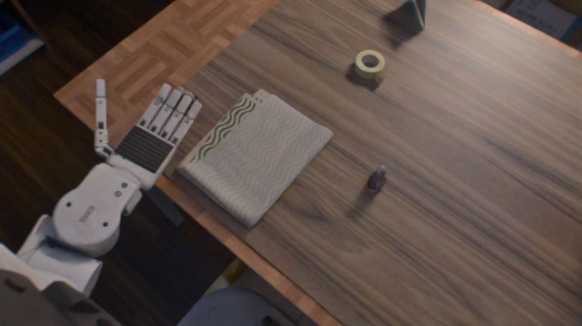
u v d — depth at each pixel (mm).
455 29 828
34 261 498
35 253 505
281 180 657
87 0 2019
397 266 607
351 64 788
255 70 783
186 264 1401
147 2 2005
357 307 580
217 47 815
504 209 646
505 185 666
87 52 1858
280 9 859
